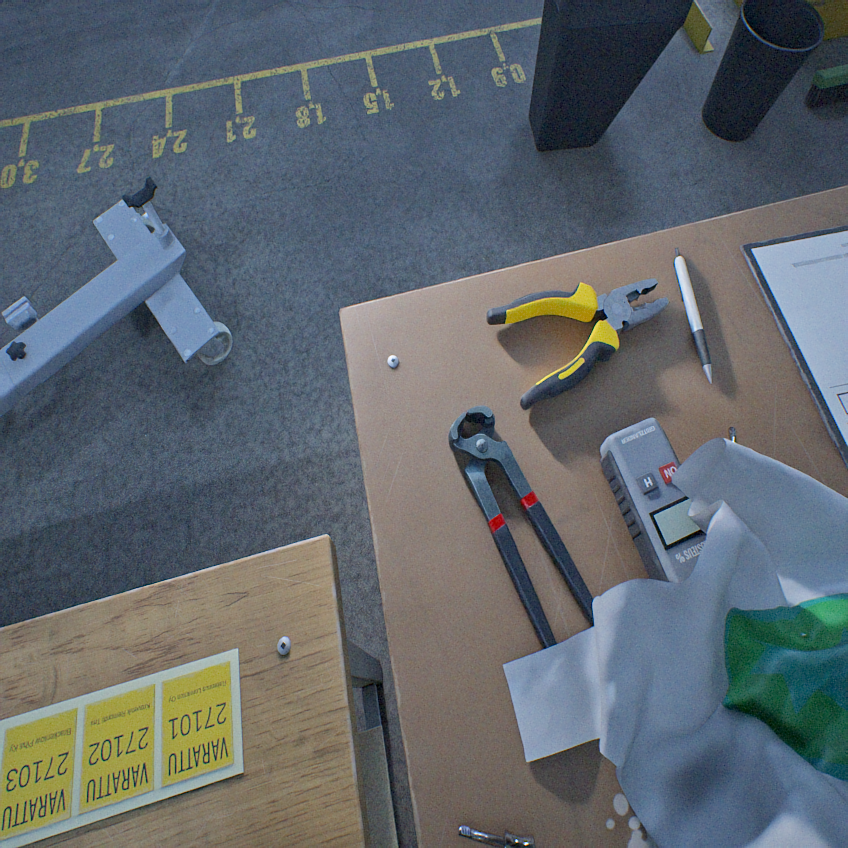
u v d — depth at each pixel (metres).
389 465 0.452
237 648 0.395
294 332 1.575
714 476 0.373
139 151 1.876
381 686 1.202
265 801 0.358
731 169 1.826
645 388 0.479
